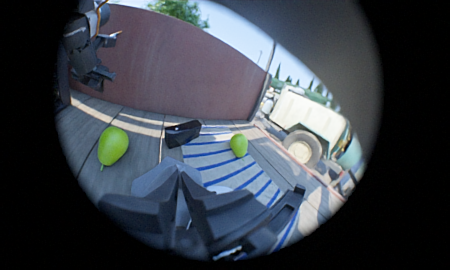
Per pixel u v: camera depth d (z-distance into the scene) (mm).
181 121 364
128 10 136
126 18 146
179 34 270
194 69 348
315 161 546
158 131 250
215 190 114
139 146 159
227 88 459
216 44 349
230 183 165
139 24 183
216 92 437
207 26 6101
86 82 60
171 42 268
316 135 774
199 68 356
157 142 208
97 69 71
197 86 380
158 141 213
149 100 299
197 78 367
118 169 71
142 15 174
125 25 155
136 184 70
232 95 493
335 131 510
